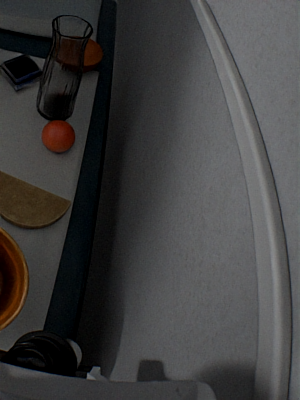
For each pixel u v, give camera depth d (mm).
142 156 418
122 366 197
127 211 411
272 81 151
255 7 184
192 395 52
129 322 240
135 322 227
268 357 57
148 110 450
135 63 650
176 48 372
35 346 115
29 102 570
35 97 581
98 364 257
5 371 85
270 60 157
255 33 181
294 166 113
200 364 104
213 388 79
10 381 75
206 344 113
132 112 567
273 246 96
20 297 226
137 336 206
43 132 470
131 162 474
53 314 294
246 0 199
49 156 484
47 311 295
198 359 110
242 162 149
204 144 231
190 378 103
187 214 221
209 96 244
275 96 145
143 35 621
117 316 281
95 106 585
